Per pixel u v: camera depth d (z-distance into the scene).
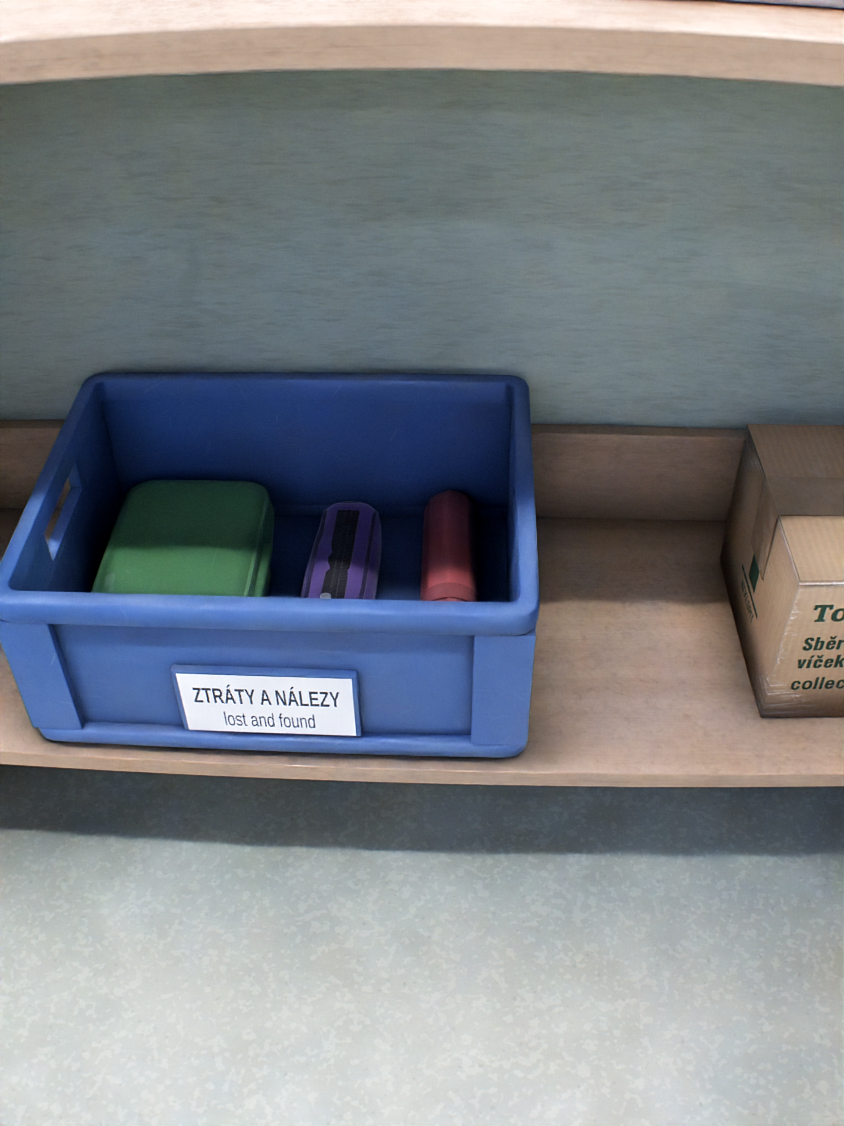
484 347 1.030
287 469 1.080
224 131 0.898
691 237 0.946
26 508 0.885
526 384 1.004
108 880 1.075
